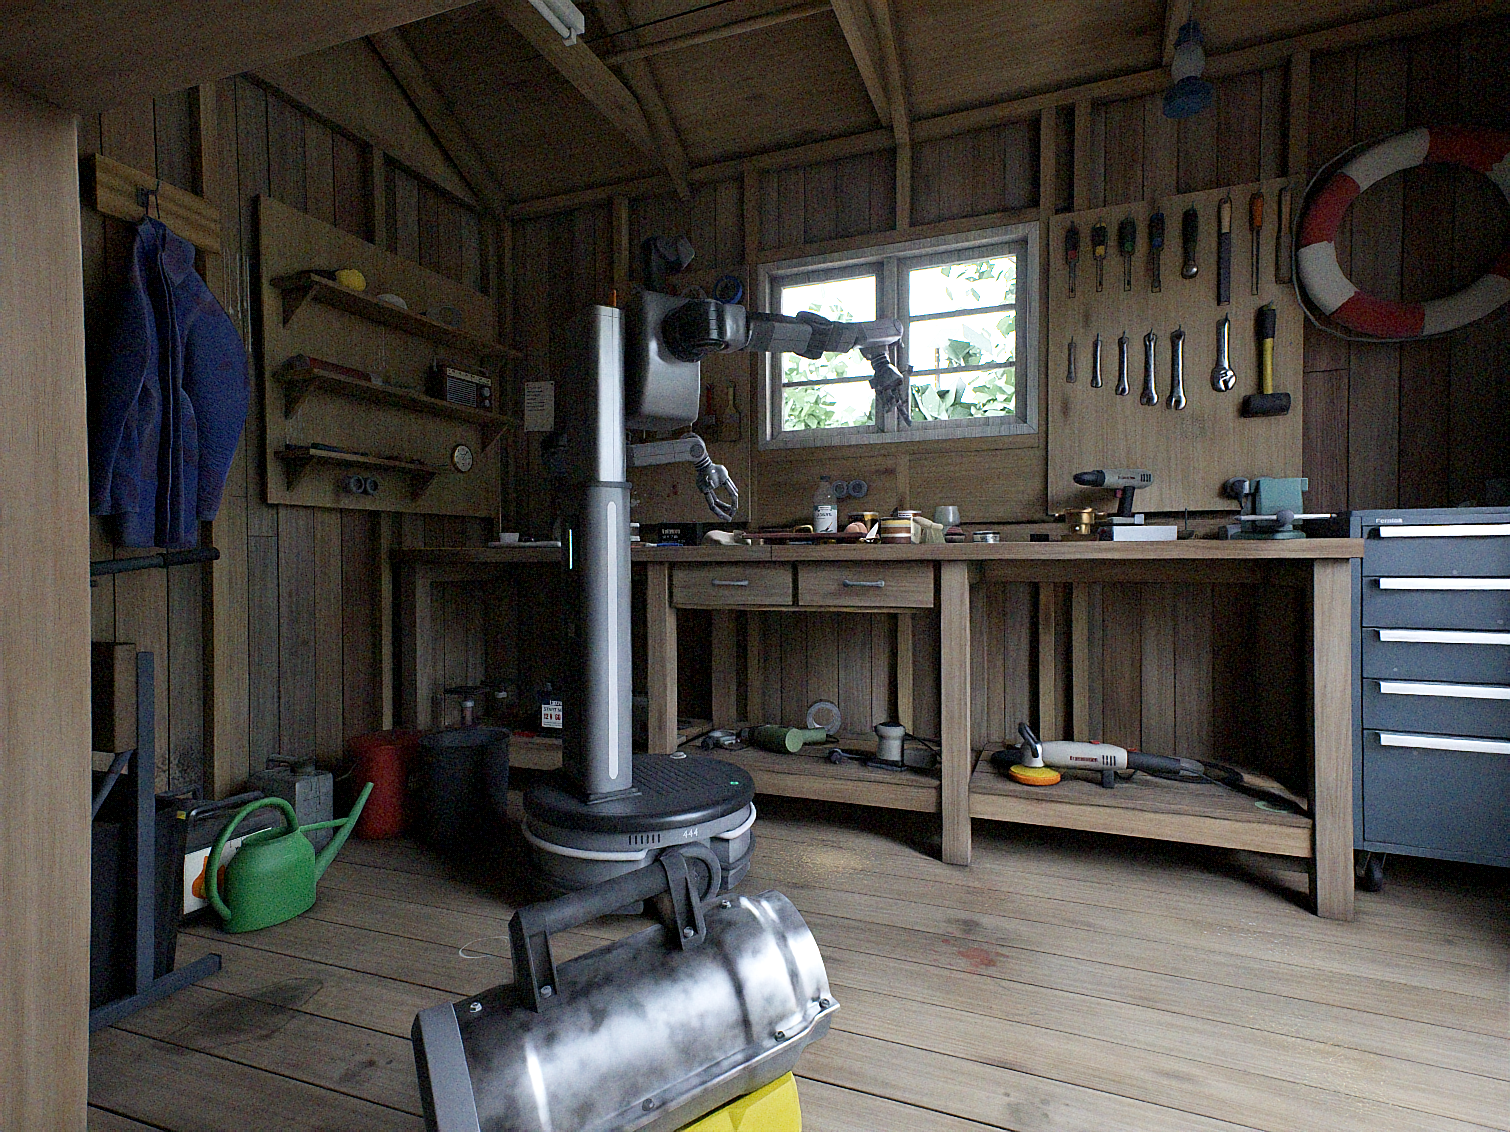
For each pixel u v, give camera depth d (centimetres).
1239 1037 142.2
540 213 338.3
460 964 167.3
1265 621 233.6
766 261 298.6
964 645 216.7
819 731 258.1
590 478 192.0
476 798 232.5
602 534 190.3
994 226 268.8
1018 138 270.4
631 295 318.2
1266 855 226.5
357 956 171.6
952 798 218.4
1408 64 233.1
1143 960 168.0
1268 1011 150.3
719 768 219.1
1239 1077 131.4
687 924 102.6
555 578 325.0
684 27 270.1
